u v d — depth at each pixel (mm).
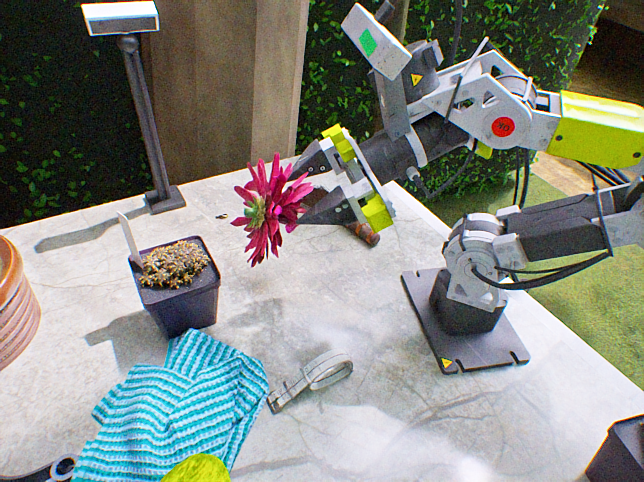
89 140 1151
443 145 452
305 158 504
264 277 657
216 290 531
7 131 1052
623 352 1609
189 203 780
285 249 706
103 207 755
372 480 451
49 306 590
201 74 861
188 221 743
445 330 589
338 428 490
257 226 460
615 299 1814
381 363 558
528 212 504
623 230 429
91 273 639
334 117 1507
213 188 820
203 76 864
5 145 1070
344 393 523
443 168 1980
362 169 464
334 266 685
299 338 578
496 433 498
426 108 421
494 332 596
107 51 1043
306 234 738
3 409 481
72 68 1026
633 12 3449
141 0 879
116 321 579
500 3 1564
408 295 648
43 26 950
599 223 433
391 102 411
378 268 688
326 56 1349
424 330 598
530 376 558
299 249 709
